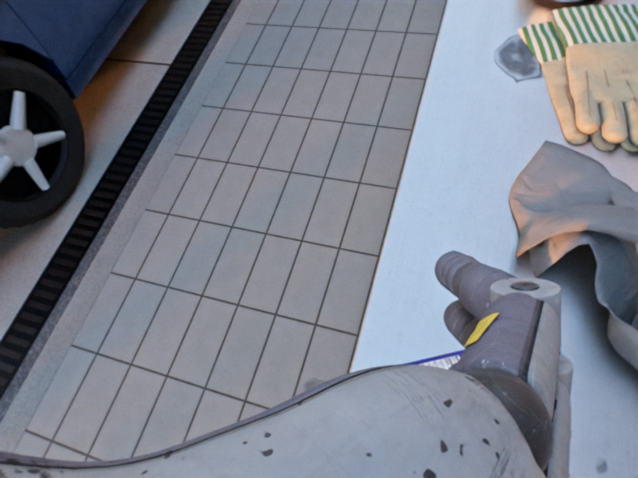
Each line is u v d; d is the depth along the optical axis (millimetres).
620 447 399
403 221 546
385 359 470
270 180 1688
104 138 1952
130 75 2135
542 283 114
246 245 1567
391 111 1754
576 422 414
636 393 417
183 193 1728
